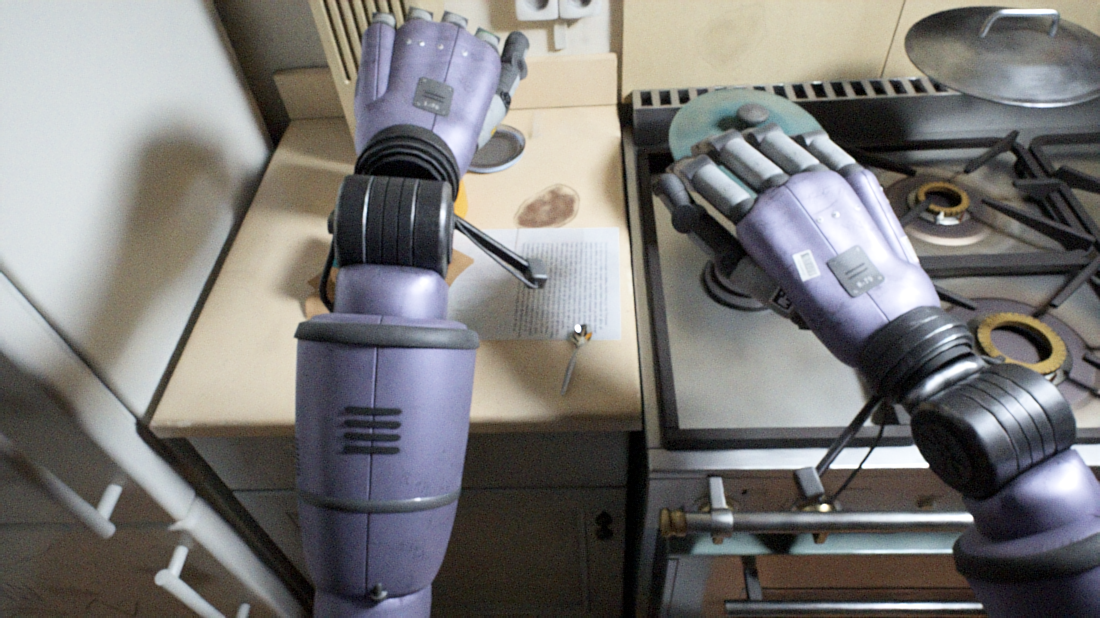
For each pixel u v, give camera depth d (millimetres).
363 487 494
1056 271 969
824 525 759
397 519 501
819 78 1187
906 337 566
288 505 1044
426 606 545
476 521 1094
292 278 1002
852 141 1190
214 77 1077
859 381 873
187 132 1001
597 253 992
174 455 960
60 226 757
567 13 1098
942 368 623
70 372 766
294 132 1248
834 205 626
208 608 1084
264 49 1194
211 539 1036
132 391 867
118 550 1049
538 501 1014
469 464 940
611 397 832
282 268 1018
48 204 741
